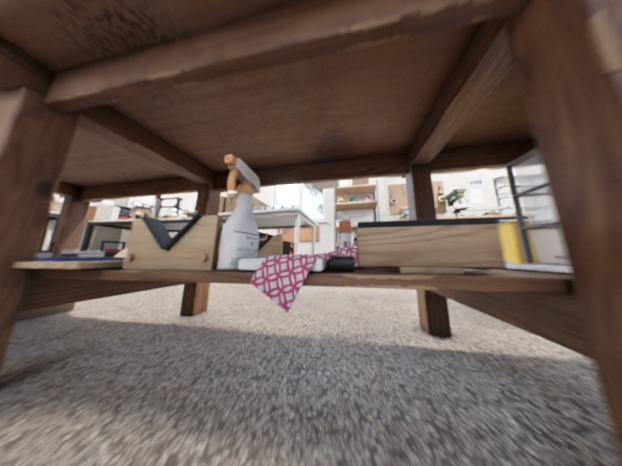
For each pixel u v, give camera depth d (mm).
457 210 2804
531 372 339
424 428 228
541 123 198
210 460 192
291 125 507
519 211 498
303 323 589
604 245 152
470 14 218
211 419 241
